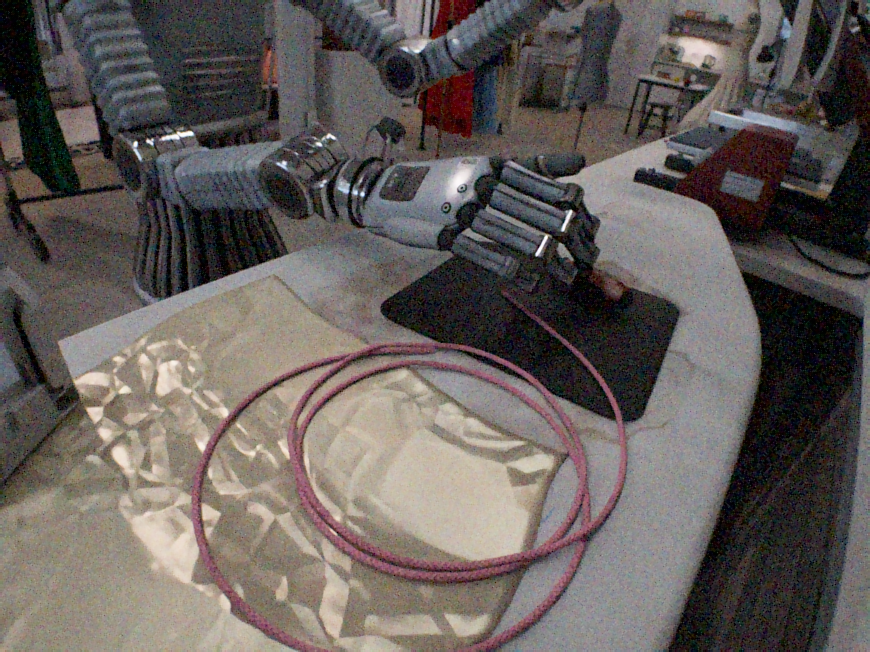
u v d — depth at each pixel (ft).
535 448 0.880
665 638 0.610
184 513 0.705
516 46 15.138
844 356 2.830
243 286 1.272
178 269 2.774
